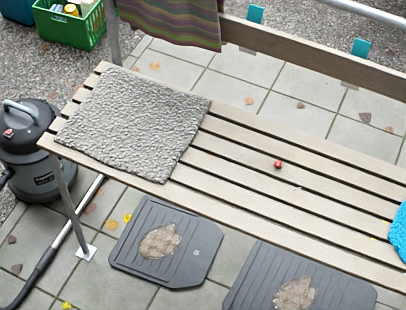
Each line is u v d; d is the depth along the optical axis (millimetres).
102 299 2438
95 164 1912
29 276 2491
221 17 1850
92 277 2497
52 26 3229
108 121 2004
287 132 1990
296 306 2405
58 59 3249
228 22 1854
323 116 3016
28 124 2399
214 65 3219
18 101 2489
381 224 1785
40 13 3181
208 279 2502
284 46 1827
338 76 1820
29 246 2577
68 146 1947
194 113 2022
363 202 1831
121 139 1960
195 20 1849
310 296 2430
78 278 2492
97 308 2414
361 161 1922
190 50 3286
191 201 1833
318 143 1964
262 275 2492
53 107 2578
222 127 2001
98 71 2151
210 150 1946
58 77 3169
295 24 3415
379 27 3415
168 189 1858
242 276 2489
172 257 2538
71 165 2718
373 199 1837
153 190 1856
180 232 2612
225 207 1821
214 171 1898
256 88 3124
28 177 2517
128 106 2040
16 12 3327
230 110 2044
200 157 1929
